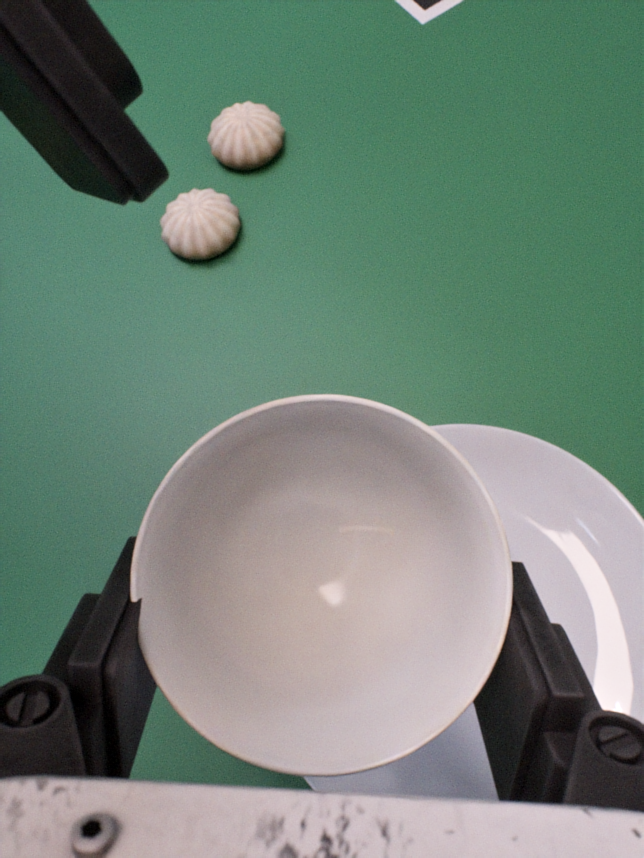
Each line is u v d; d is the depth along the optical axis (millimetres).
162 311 410
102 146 82
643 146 422
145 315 410
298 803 72
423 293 400
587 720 104
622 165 418
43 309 418
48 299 420
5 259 433
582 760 97
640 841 70
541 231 407
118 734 112
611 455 358
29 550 367
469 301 395
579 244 402
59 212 442
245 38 481
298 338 396
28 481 381
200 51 480
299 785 318
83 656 106
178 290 414
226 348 398
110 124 82
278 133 433
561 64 449
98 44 85
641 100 434
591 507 334
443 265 405
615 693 310
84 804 70
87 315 414
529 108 439
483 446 347
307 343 395
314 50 471
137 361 400
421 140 437
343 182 431
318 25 479
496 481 348
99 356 404
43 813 69
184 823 69
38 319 416
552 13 465
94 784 72
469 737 312
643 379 370
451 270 403
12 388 401
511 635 122
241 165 431
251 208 430
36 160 459
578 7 465
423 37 467
